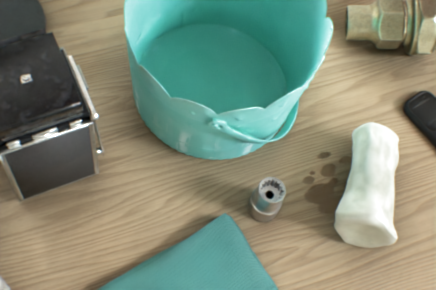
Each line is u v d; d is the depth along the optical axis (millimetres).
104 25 667
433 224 615
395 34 658
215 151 591
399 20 653
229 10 664
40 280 543
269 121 553
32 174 523
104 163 598
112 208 579
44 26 644
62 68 473
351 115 658
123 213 579
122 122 619
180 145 595
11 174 506
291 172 619
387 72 688
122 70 645
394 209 616
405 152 646
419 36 648
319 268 580
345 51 693
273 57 675
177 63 653
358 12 665
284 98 513
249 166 616
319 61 553
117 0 683
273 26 650
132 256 562
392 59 697
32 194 557
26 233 559
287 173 618
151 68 647
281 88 659
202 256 554
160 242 571
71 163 537
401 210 617
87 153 534
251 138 551
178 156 611
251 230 588
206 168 609
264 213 574
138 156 606
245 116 515
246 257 559
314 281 574
